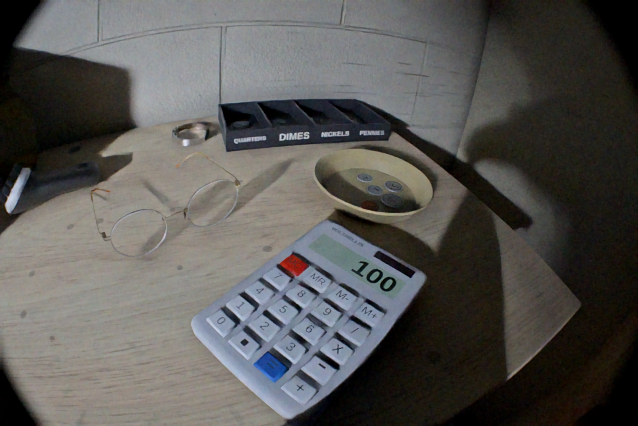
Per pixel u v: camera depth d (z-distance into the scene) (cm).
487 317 22.0
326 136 43.1
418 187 34.4
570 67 40.9
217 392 16.0
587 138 42.0
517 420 50.3
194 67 43.6
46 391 12.1
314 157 40.1
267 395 15.3
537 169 56.1
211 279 23.0
